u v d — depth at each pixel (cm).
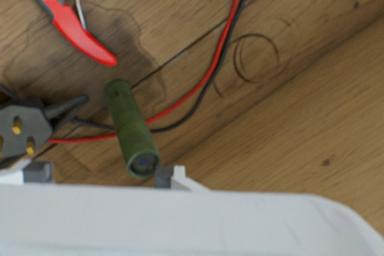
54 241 9.2
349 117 32.1
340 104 33.6
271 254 9.5
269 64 37.2
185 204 11.6
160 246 9.3
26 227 9.8
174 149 39.2
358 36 38.3
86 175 37.0
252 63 36.4
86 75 30.9
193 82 35.2
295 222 10.9
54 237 9.4
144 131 25.3
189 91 35.6
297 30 36.1
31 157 33.5
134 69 32.1
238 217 11.0
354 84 34.3
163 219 10.6
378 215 25.4
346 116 32.3
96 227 10.0
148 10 29.6
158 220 10.6
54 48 28.7
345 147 30.3
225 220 10.8
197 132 39.0
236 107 39.0
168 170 16.9
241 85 37.5
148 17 29.9
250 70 36.8
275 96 38.7
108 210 11.0
